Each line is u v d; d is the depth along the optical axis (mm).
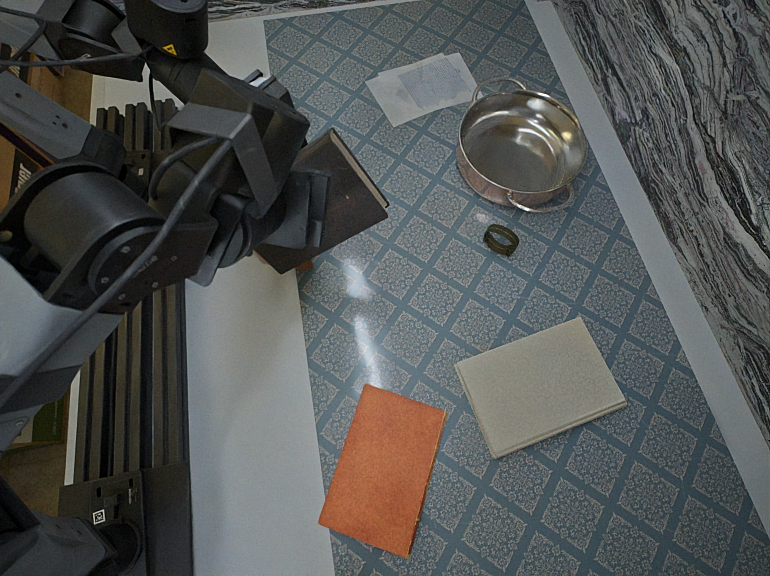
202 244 247
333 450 663
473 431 675
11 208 201
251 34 990
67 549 380
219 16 994
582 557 614
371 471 631
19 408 213
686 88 704
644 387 703
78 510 590
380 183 843
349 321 739
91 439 629
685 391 701
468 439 671
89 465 623
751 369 678
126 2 381
